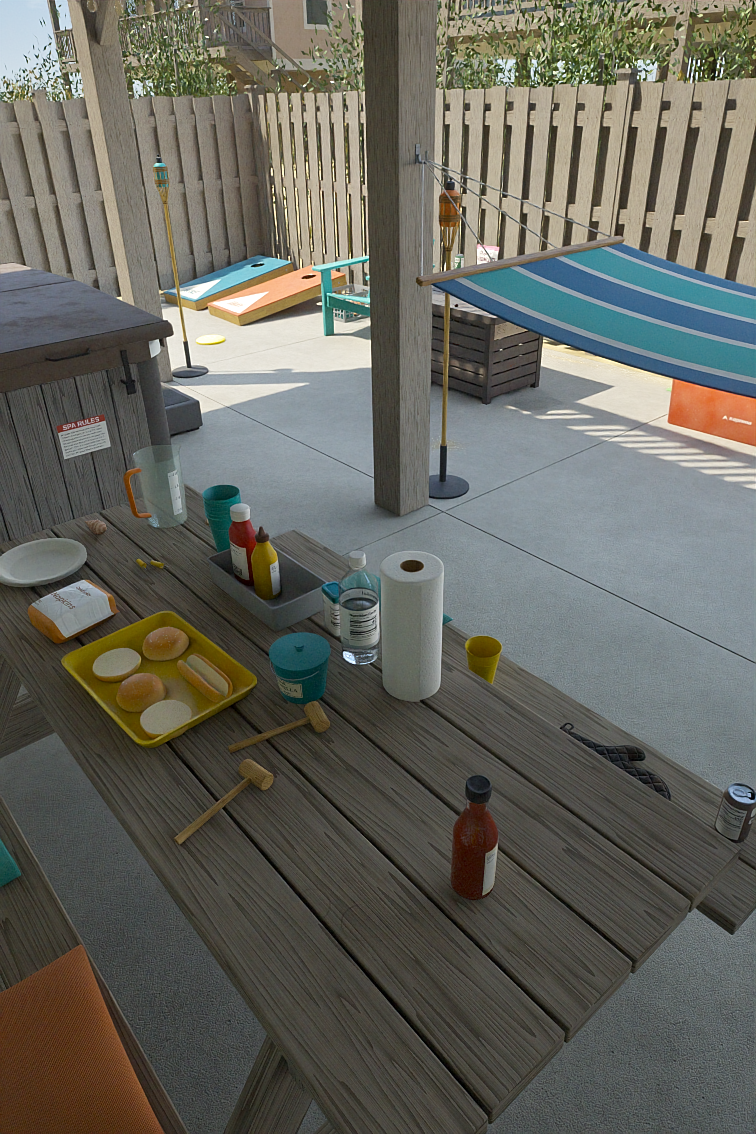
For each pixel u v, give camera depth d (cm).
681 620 303.0
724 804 157.5
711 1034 170.9
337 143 739.5
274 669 152.7
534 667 280.6
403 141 299.0
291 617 175.8
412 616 142.9
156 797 134.6
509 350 509.2
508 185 607.9
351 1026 100.8
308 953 109.5
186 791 135.6
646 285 270.5
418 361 349.2
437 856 122.9
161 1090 123.2
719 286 274.9
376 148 307.6
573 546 353.7
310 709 148.6
